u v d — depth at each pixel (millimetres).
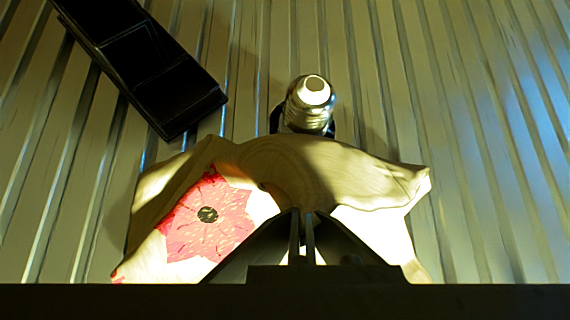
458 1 329
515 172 260
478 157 253
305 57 273
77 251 190
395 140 252
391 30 299
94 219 205
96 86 250
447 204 233
